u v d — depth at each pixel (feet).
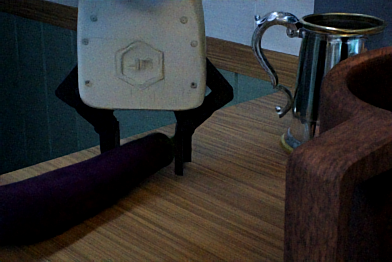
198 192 1.898
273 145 2.240
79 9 1.674
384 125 0.746
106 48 1.693
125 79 1.732
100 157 1.789
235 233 1.675
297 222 0.718
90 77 1.736
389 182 0.779
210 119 2.487
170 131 2.364
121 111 4.156
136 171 1.821
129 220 1.738
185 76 1.729
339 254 0.697
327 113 0.863
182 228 1.698
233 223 1.724
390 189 0.781
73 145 4.664
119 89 1.747
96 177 1.713
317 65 2.051
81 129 4.540
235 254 1.580
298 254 0.729
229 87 1.837
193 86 1.750
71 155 2.154
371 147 0.700
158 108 1.773
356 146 0.701
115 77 1.731
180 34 1.674
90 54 1.705
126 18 1.652
